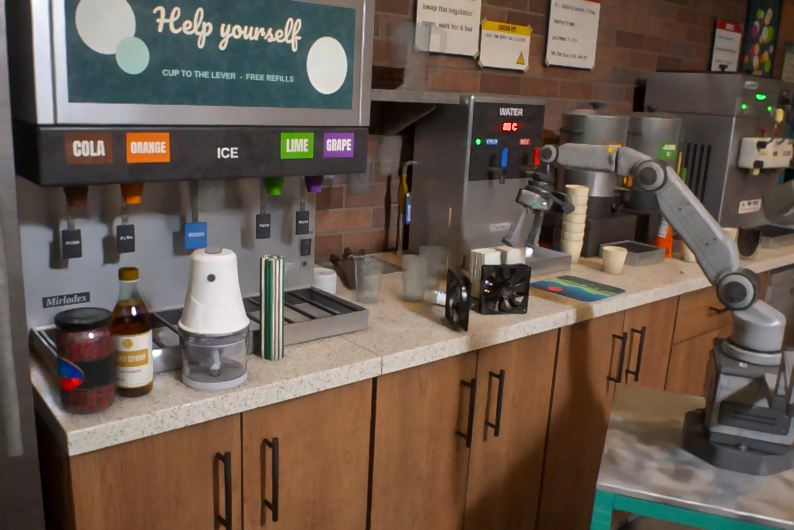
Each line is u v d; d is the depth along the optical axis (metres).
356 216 2.267
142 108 1.195
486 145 2.112
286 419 1.324
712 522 1.296
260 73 1.320
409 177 2.373
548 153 1.640
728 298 1.438
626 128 2.424
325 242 2.212
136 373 1.161
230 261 1.200
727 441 1.428
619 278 2.155
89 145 1.152
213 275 1.182
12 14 1.145
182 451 1.197
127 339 1.142
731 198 2.850
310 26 1.365
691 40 3.306
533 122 2.224
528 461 1.866
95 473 1.105
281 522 1.371
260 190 1.528
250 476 1.299
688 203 1.473
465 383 1.606
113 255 1.417
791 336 2.914
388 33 2.191
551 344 1.815
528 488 1.894
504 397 1.737
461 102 2.070
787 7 3.877
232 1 1.254
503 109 2.124
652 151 2.621
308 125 1.413
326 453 1.406
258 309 1.641
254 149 1.347
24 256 1.309
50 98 1.099
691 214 1.473
